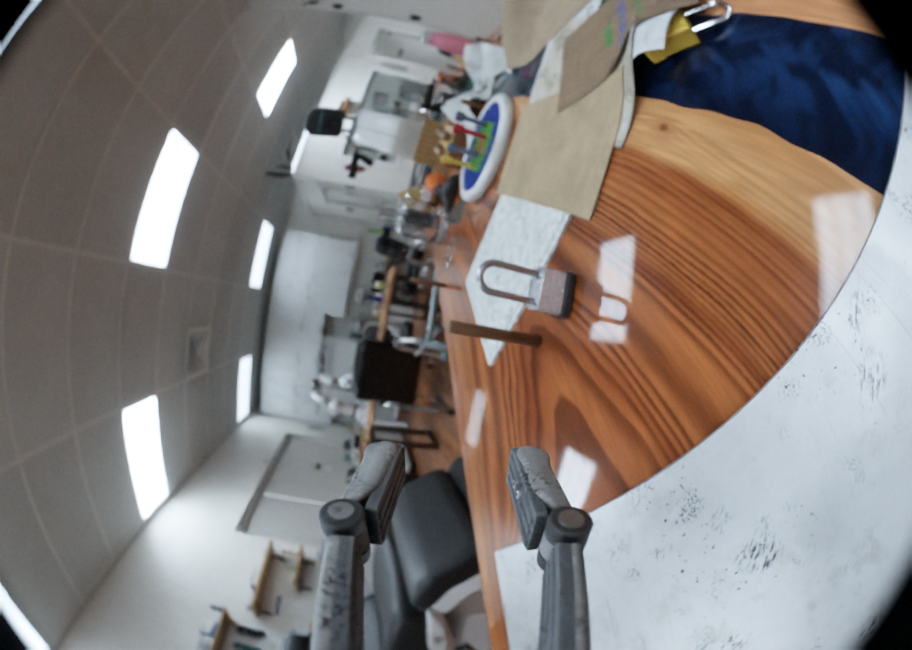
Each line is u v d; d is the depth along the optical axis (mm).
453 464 1165
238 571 1664
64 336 860
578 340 250
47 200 517
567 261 280
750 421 90
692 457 118
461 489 1000
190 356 2885
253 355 5140
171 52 976
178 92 1333
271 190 4387
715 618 59
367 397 2521
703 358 132
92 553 692
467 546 681
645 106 175
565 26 281
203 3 897
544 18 347
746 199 104
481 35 2088
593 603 139
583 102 257
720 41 84
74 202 755
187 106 1544
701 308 138
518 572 231
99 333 1236
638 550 128
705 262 136
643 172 186
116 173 1067
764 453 78
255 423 4846
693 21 98
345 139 4057
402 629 587
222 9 1150
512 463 94
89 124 621
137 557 1136
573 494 212
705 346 132
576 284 263
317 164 3992
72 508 673
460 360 542
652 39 120
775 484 67
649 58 144
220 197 2793
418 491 1033
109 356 1366
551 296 258
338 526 58
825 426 50
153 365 2018
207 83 1641
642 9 138
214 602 1217
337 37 4295
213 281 3138
